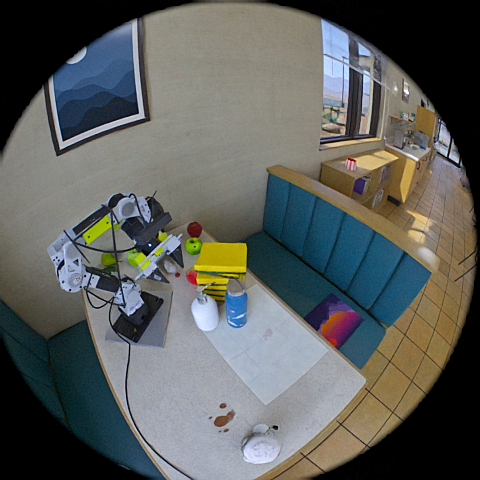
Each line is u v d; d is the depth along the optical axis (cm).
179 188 107.6
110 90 59.3
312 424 45.6
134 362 63.5
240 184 130.5
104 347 66.7
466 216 265.6
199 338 71.7
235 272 69.7
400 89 204.1
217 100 90.7
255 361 64.6
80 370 81.3
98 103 59.7
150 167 92.0
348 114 182.9
